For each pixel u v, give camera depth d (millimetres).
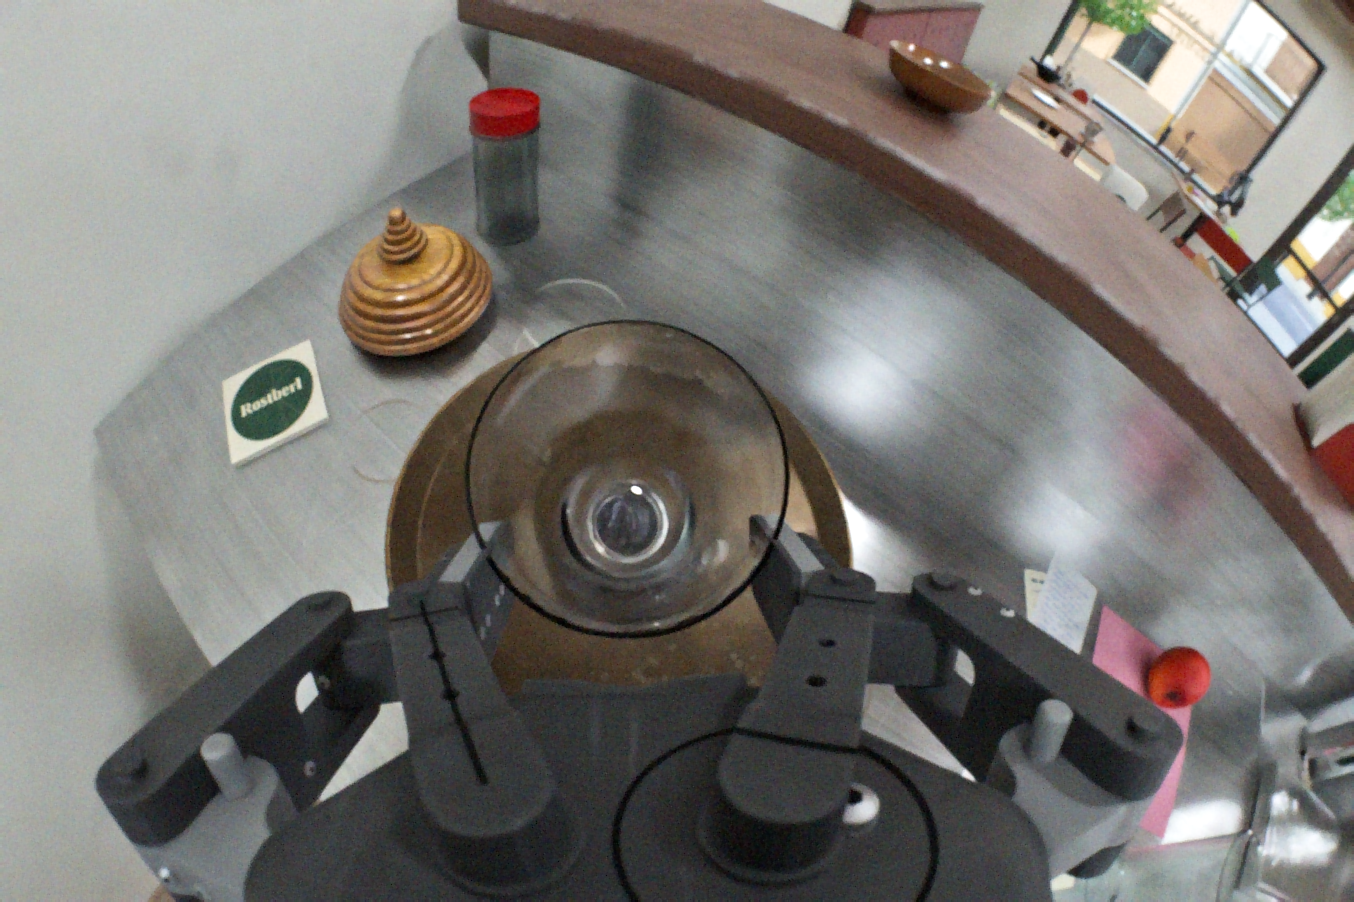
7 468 225
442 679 56
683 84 382
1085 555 457
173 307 365
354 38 372
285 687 59
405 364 417
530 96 413
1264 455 277
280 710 57
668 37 374
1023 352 427
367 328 385
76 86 157
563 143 559
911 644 90
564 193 575
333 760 67
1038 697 60
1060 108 2231
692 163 493
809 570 103
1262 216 2499
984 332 440
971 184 332
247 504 324
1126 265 347
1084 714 52
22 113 121
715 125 448
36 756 270
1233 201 2393
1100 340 329
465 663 60
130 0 154
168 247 328
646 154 513
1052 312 385
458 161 581
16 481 238
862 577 97
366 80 420
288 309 421
